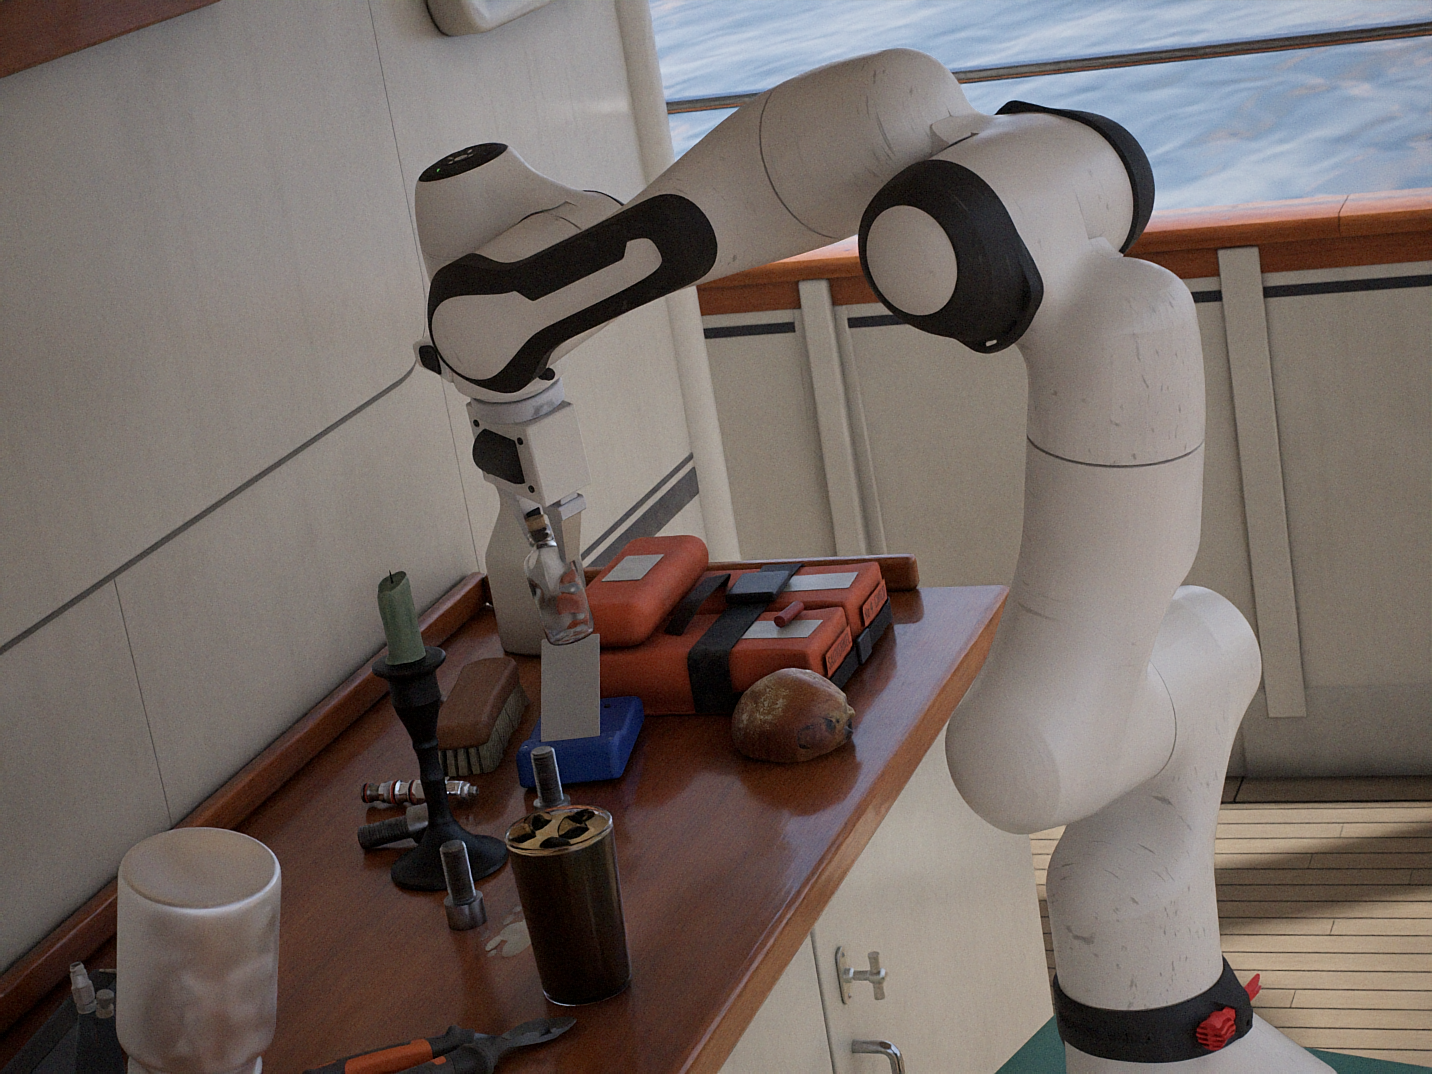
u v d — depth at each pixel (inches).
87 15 90.10
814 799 91.18
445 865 85.68
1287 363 165.69
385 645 108.85
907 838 96.02
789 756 94.14
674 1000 79.27
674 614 102.12
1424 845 162.27
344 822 95.69
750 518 180.36
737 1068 80.38
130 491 92.42
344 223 106.71
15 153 87.27
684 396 138.48
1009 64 168.31
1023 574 71.13
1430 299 161.74
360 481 107.53
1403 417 164.54
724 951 81.72
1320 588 169.64
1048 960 156.16
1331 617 170.03
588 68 129.43
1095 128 70.74
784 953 82.97
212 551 97.43
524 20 123.14
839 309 173.48
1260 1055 74.38
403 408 111.06
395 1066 76.95
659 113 135.20
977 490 174.68
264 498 100.84
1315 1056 81.26
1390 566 167.79
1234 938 155.13
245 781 97.26
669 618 103.30
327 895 90.08
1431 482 165.29
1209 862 73.97
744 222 73.04
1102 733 70.09
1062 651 70.00
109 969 85.49
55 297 88.93
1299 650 171.10
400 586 87.55
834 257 171.95
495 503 118.42
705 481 139.93
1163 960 73.45
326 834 94.93
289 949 86.63
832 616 100.73
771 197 72.35
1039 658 70.18
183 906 66.08
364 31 108.85
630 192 133.44
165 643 94.43
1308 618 170.52
